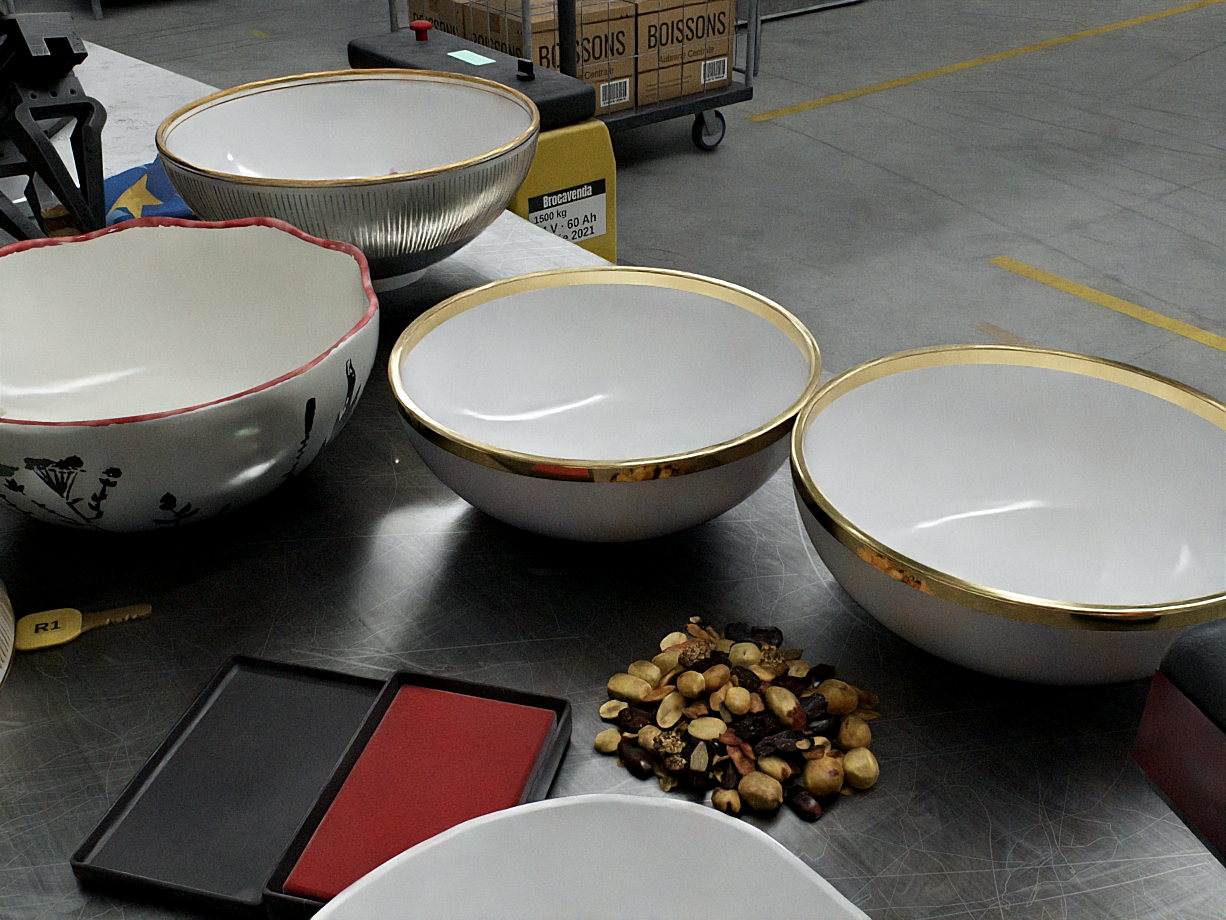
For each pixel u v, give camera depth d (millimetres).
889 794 451
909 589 443
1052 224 3292
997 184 3555
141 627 532
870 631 528
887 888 416
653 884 365
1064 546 561
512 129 856
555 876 365
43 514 544
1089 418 579
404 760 446
